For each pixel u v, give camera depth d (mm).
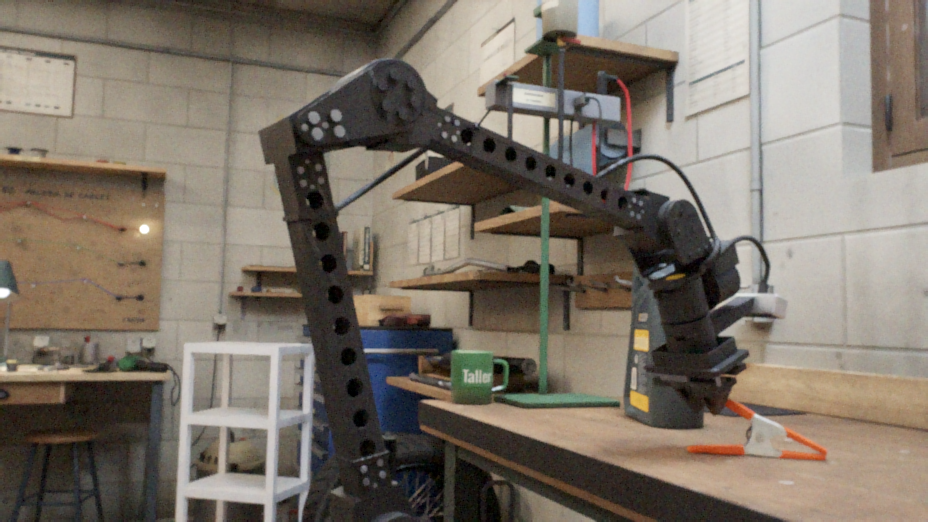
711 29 1742
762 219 1575
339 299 683
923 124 1331
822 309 1423
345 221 4322
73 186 3803
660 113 1912
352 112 647
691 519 740
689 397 957
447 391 2334
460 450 1410
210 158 4074
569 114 1533
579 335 2220
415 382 2637
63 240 3772
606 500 882
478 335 2897
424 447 2414
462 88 3173
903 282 1273
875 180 1332
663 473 815
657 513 788
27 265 3708
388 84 668
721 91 1701
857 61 1429
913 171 1266
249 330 4093
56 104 3815
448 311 3199
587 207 846
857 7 1438
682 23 1848
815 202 1450
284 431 4128
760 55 1602
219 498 2684
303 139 622
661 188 1894
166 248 3966
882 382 1277
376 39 4455
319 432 3040
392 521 660
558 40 1482
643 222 879
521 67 1918
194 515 3586
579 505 1020
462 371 1432
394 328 2967
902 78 1372
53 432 3443
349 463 658
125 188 3912
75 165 3666
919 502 706
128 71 3951
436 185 2583
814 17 1474
